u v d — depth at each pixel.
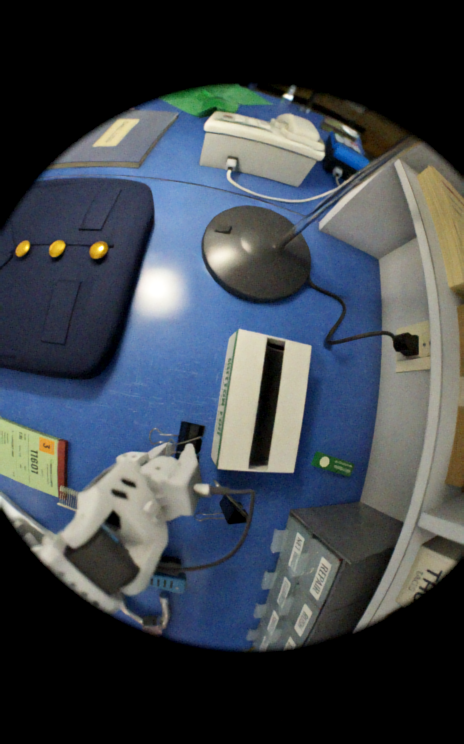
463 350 0.150
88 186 0.223
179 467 0.179
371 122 1.689
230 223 0.299
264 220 0.312
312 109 1.721
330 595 0.171
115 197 0.232
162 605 0.220
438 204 0.158
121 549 0.102
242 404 0.252
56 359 0.207
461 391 0.147
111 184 0.234
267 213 0.320
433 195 0.162
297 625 0.185
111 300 0.233
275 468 0.256
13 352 0.188
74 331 0.215
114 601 0.074
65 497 0.217
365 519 0.269
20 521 0.182
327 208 0.207
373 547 0.193
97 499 0.108
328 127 0.416
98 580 0.076
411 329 0.312
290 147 0.266
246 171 0.331
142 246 0.267
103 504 0.109
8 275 0.186
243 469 0.246
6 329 0.185
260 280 0.304
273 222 0.317
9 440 0.199
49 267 0.207
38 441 0.215
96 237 0.226
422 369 0.284
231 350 0.276
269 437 0.274
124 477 0.136
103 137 0.251
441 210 0.155
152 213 0.261
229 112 0.329
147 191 0.256
